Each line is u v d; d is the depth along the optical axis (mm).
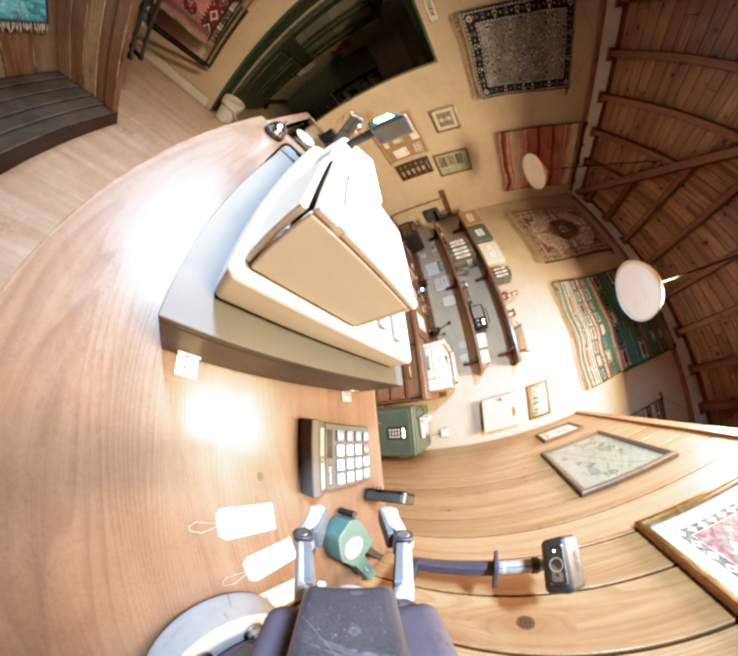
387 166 1688
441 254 2355
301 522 187
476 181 1789
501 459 907
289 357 176
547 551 82
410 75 567
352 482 310
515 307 1724
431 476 973
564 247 1419
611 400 831
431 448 1751
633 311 417
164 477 67
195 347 120
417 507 593
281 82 685
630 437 269
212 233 106
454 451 1476
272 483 188
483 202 2122
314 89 1308
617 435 339
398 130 147
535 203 1758
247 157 227
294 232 87
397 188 2025
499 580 115
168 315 71
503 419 1421
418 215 2488
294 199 86
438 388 1493
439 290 2229
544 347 1454
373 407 498
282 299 134
